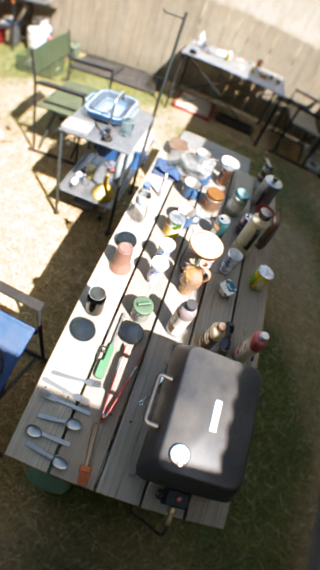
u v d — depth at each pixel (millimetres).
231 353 1252
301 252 2811
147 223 1486
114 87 3482
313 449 1885
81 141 2838
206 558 1423
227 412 863
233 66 3072
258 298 1427
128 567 1326
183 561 1394
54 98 2381
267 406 1973
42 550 1279
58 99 2385
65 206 2385
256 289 1435
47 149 2674
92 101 1845
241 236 1443
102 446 965
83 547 1334
